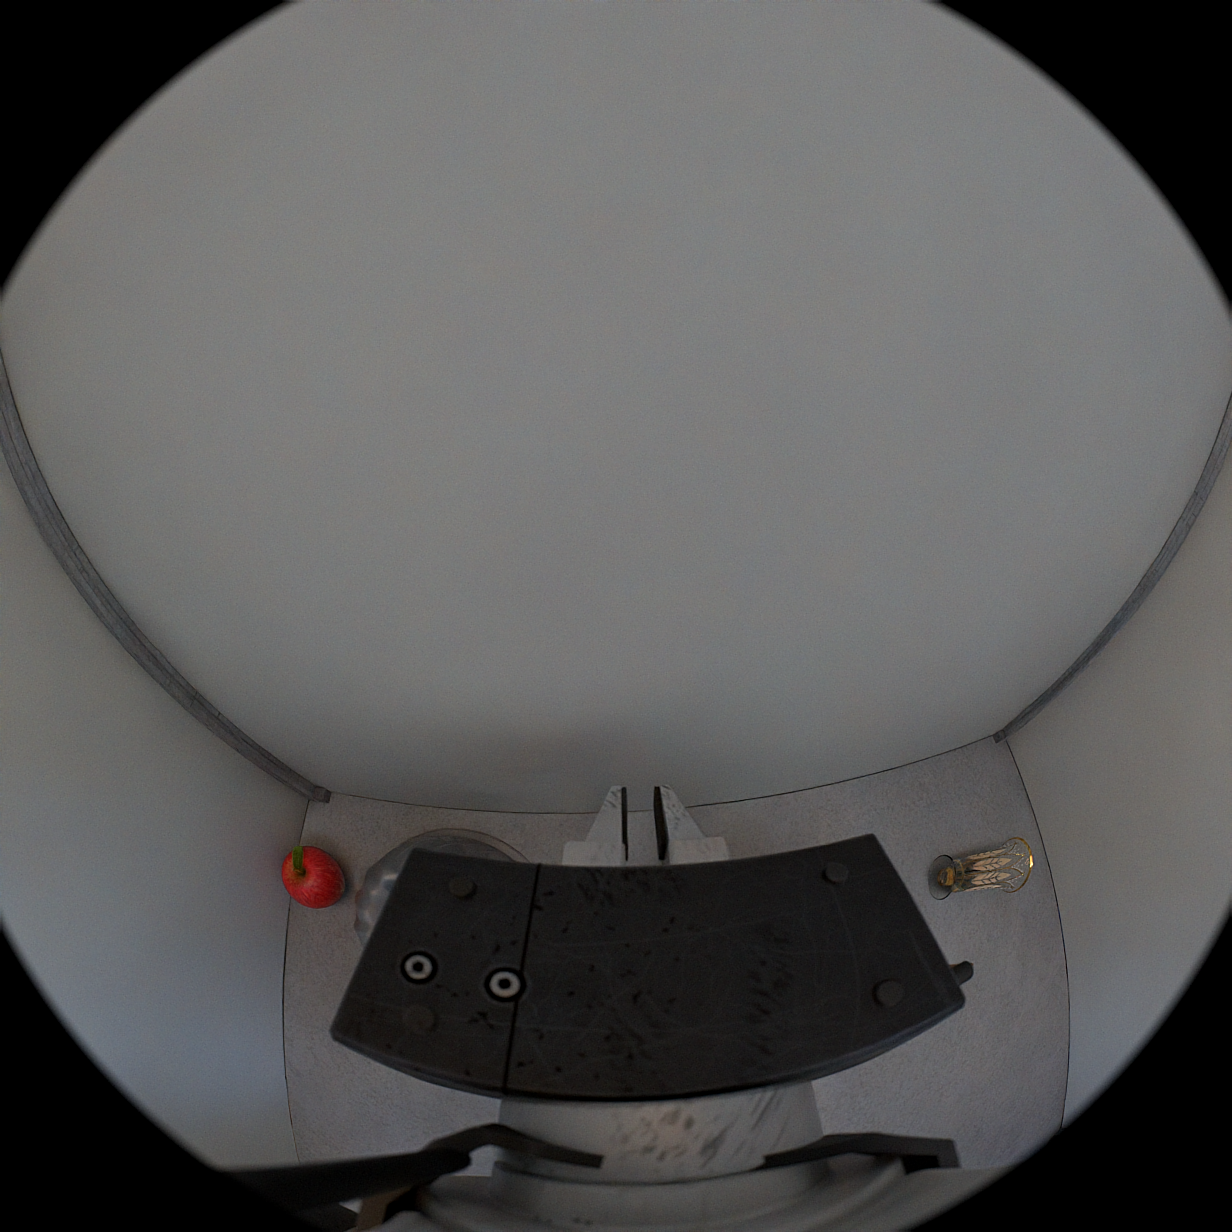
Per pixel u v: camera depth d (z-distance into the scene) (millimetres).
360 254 68
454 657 205
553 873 79
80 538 100
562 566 163
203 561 140
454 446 121
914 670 250
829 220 66
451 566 159
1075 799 274
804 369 104
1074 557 164
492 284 84
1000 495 134
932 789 429
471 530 147
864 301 84
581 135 51
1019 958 199
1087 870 198
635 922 66
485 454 124
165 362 65
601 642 200
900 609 194
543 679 222
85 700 110
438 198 61
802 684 245
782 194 62
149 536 119
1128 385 61
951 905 302
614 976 54
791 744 324
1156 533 134
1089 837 220
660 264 82
